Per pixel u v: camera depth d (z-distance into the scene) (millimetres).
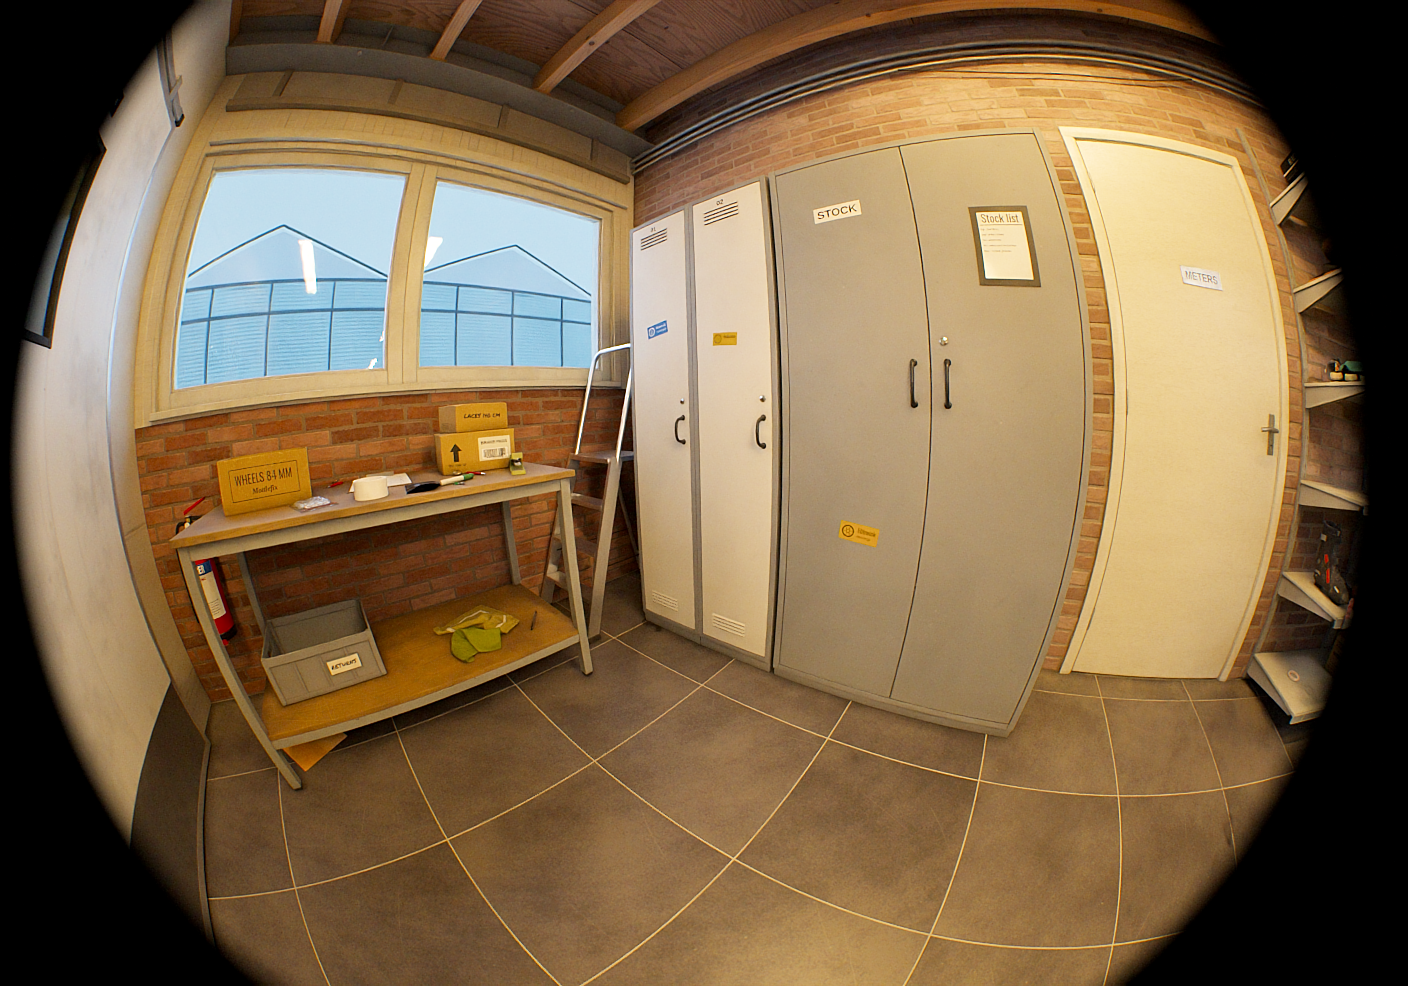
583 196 1803
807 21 901
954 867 404
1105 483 820
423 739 849
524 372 1735
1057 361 635
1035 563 716
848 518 1069
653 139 1899
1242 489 351
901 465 950
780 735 994
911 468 932
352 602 991
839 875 486
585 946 327
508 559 1622
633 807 739
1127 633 723
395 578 1280
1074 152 606
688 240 1305
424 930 246
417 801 609
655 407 1521
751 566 1316
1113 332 720
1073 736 607
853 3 741
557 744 951
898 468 956
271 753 413
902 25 816
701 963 303
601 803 745
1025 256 632
